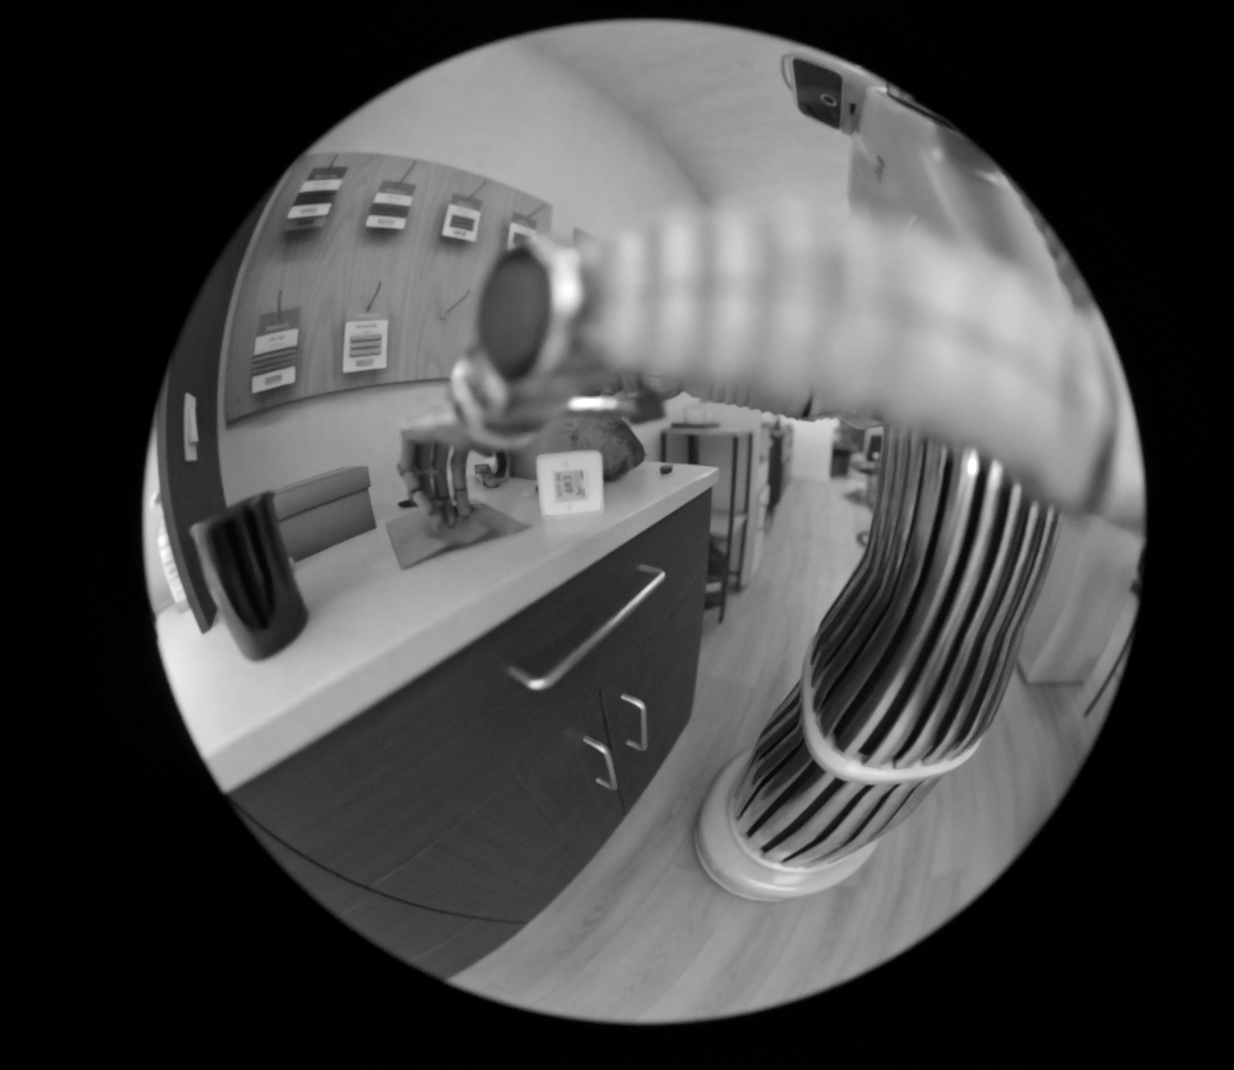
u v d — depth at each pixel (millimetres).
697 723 941
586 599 321
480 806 195
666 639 547
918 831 318
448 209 332
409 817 124
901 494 237
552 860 300
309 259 161
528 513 365
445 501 288
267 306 132
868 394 56
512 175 432
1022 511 117
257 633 77
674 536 501
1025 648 625
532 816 262
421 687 160
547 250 75
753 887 277
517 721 244
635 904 343
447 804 162
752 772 392
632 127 663
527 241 77
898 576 233
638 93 433
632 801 572
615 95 442
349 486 275
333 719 91
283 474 271
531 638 256
